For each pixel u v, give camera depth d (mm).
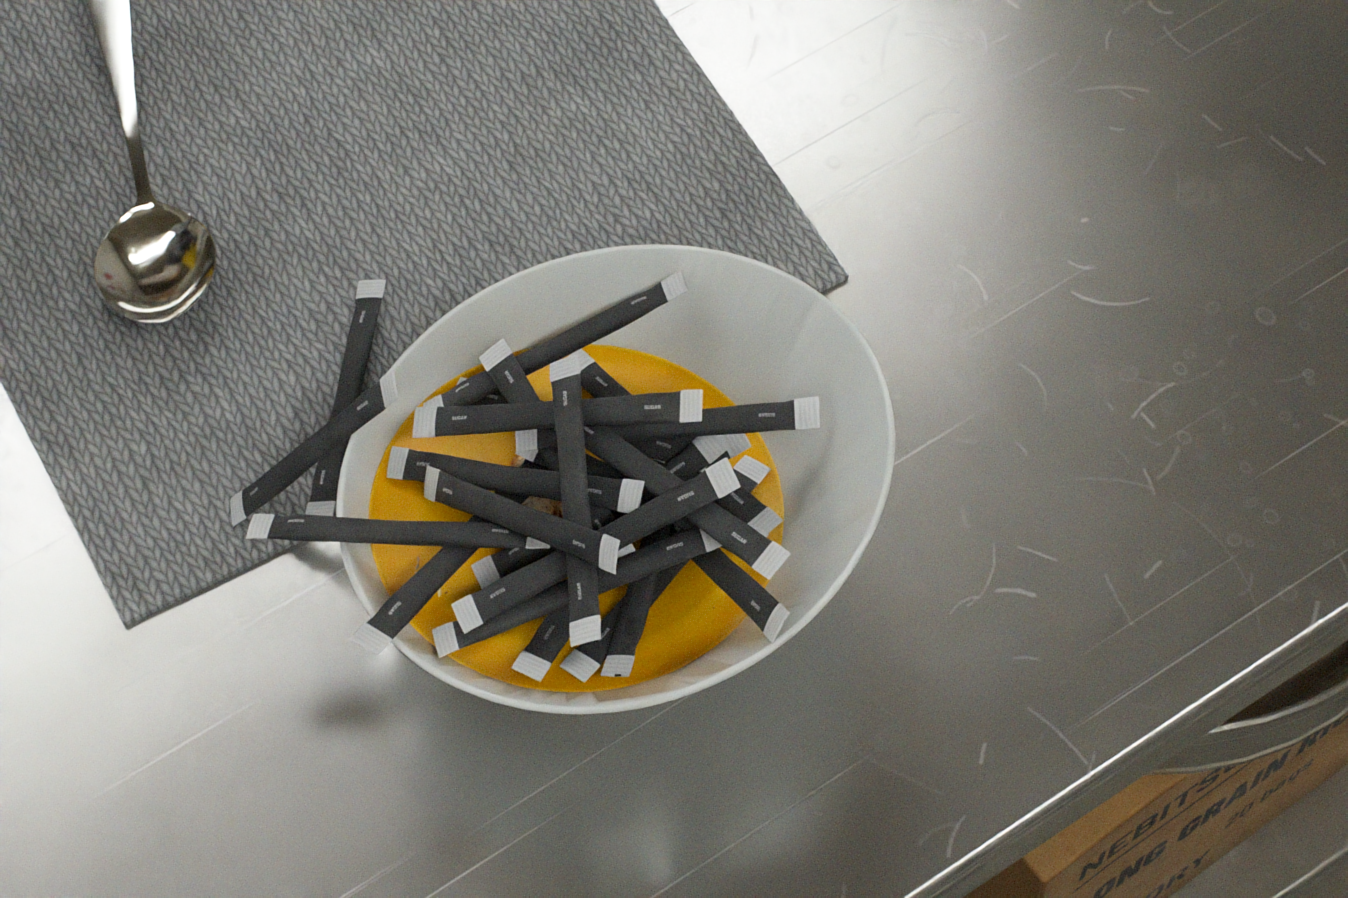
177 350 1024
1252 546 978
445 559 902
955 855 917
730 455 919
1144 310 1032
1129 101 1085
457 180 1064
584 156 1070
